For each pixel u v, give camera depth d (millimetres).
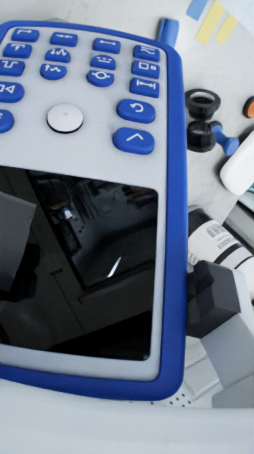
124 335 90
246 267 543
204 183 608
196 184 593
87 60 129
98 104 120
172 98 128
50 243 96
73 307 90
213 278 92
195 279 98
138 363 87
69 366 83
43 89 118
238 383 81
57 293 91
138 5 297
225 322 91
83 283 93
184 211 109
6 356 81
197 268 99
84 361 85
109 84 125
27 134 109
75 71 125
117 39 139
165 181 112
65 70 122
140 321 92
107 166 110
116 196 106
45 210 100
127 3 289
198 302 92
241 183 628
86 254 97
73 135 112
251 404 73
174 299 96
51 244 96
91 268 96
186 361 913
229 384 90
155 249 102
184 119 126
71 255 96
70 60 127
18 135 108
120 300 94
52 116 111
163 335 91
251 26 1671
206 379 882
